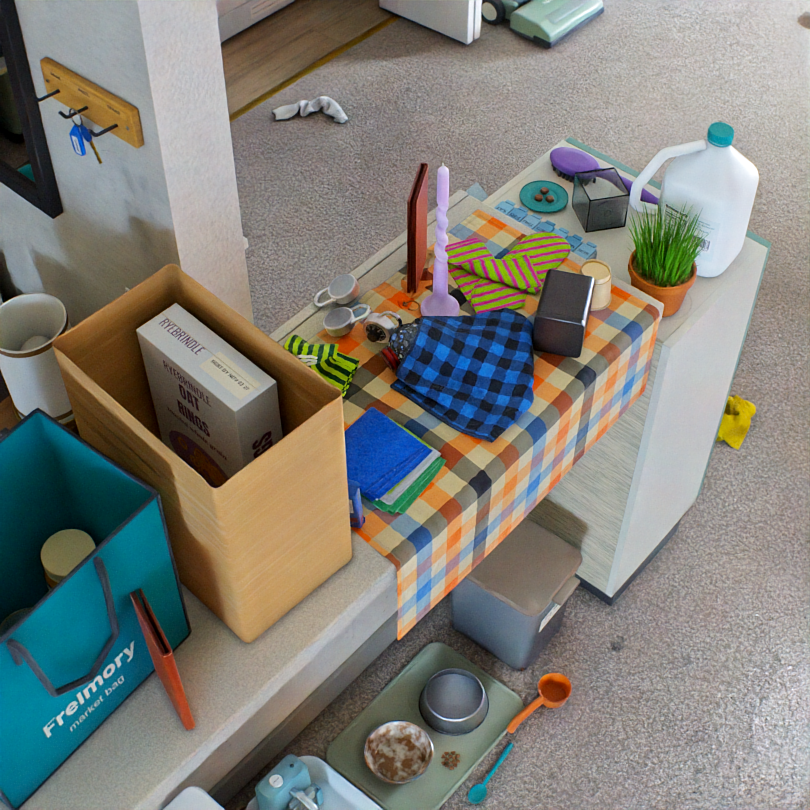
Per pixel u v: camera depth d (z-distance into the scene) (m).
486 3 4.053
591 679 2.540
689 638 2.601
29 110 1.613
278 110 3.772
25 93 1.591
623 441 2.260
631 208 2.248
